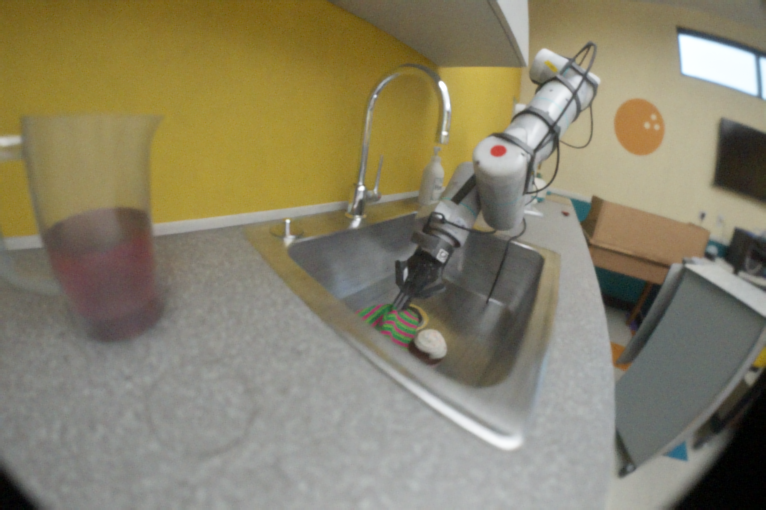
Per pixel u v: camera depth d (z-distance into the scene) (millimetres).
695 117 727
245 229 427
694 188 787
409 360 190
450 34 536
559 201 1199
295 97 479
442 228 466
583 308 248
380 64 620
